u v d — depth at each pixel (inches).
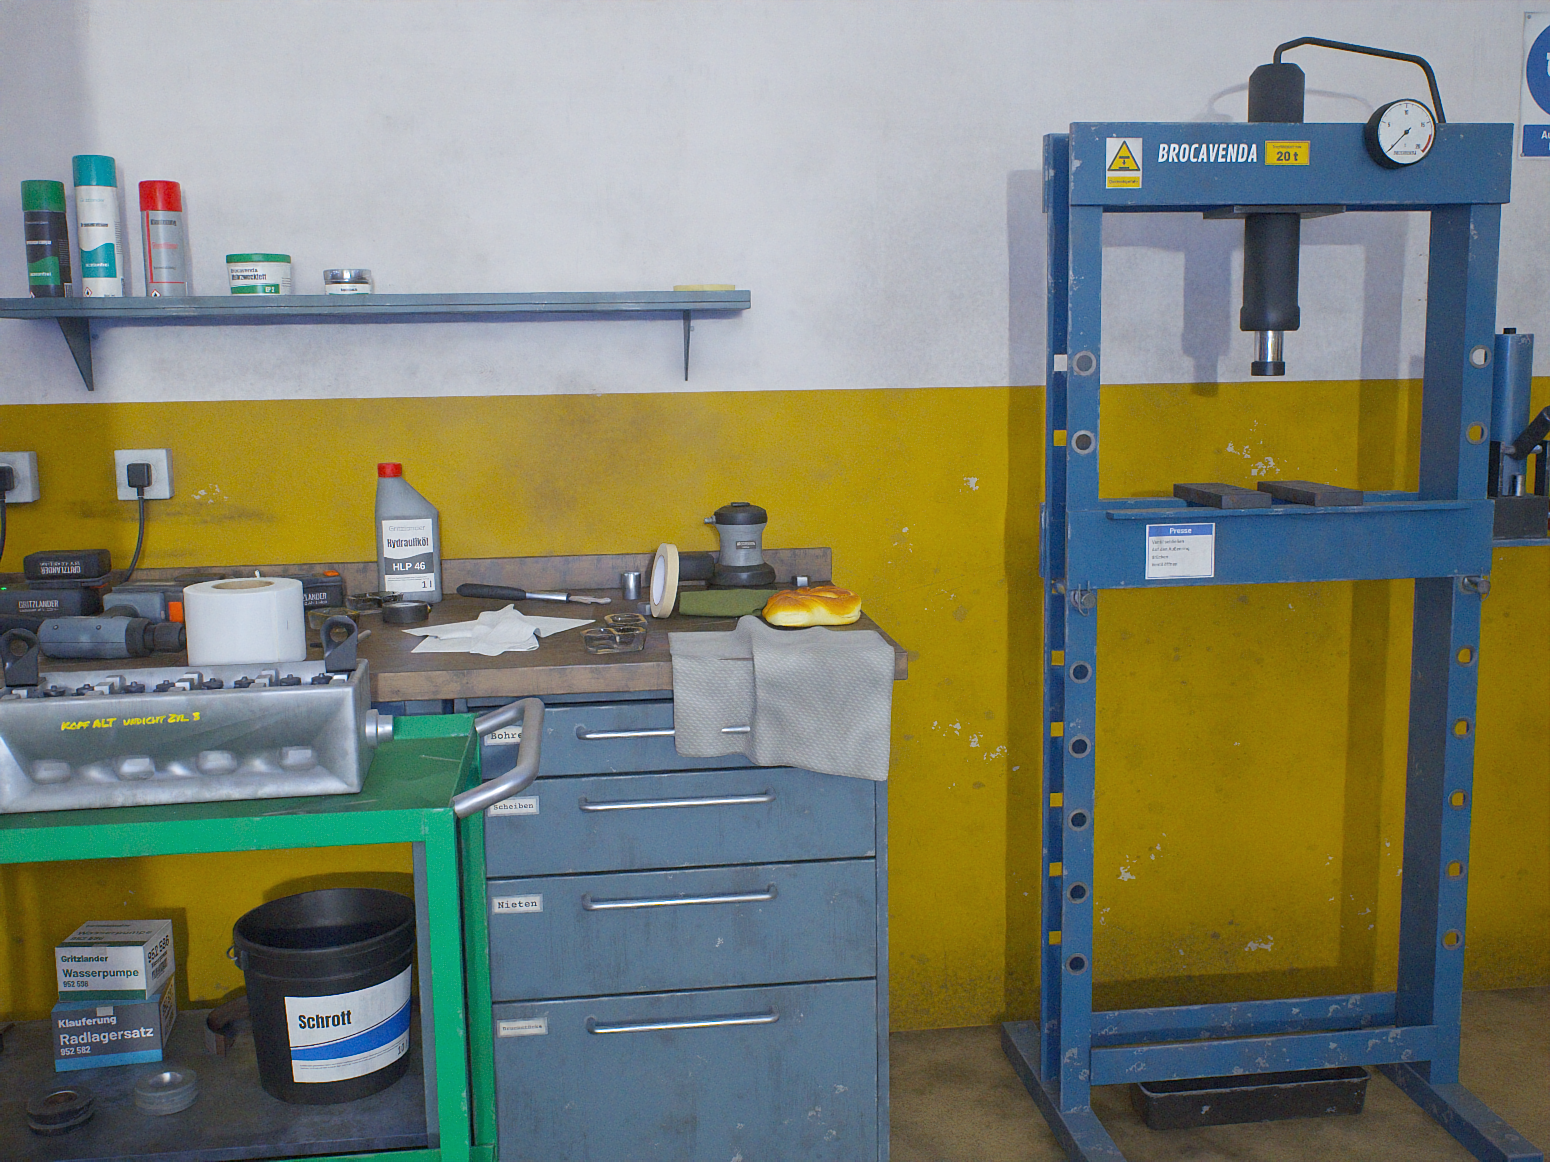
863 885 89.14
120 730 69.10
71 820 68.01
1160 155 93.51
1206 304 114.54
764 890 88.43
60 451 105.86
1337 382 116.65
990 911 119.06
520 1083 88.21
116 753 69.21
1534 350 118.27
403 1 104.61
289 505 108.27
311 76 104.54
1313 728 120.32
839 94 109.09
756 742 84.50
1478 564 99.84
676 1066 89.24
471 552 110.30
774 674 84.94
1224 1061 102.66
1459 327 98.94
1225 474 116.55
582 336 109.18
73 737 68.82
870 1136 91.37
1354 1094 105.13
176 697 69.31
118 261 100.78
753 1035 89.57
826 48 108.54
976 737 116.97
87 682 74.35
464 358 108.37
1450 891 103.62
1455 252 99.10
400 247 106.80
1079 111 111.38
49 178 103.36
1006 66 110.28
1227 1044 102.52
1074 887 103.30
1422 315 116.76
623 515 111.29
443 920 65.49
